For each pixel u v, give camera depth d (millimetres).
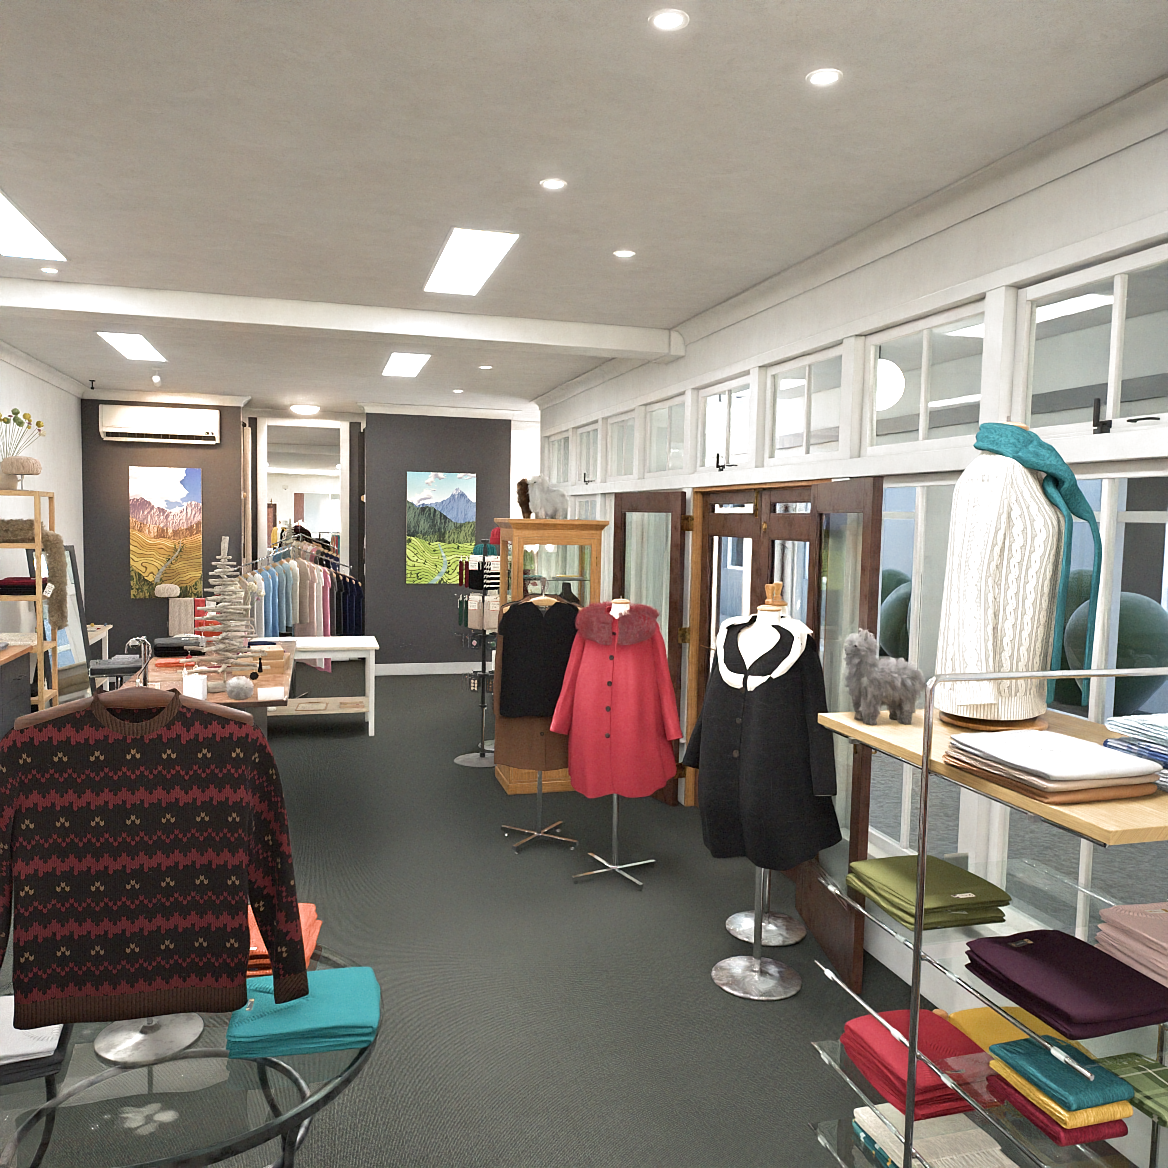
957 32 2360
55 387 8863
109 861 1867
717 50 2476
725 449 5649
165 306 5315
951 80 2616
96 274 4995
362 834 5477
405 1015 3511
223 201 3770
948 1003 3589
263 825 1979
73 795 1846
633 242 4214
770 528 5118
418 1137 2826
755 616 3803
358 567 11644
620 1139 2836
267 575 8738
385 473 10711
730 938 4215
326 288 5201
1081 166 2951
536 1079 3129
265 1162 2704
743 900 4639
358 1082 3092
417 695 9705
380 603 10805
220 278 5026
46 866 1845
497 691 5141
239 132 3078
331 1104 2975
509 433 11058
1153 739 1800
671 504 6052
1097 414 2900
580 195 3613
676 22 2335
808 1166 2734
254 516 11502
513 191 3584
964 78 2602
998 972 1849
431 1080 3112
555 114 2890
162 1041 1959
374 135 3080
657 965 3946
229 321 5411
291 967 1960
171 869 1901
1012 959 1869
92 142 3188
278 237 4251
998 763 1800
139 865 1882
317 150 3218
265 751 1948
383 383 8962
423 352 7196
